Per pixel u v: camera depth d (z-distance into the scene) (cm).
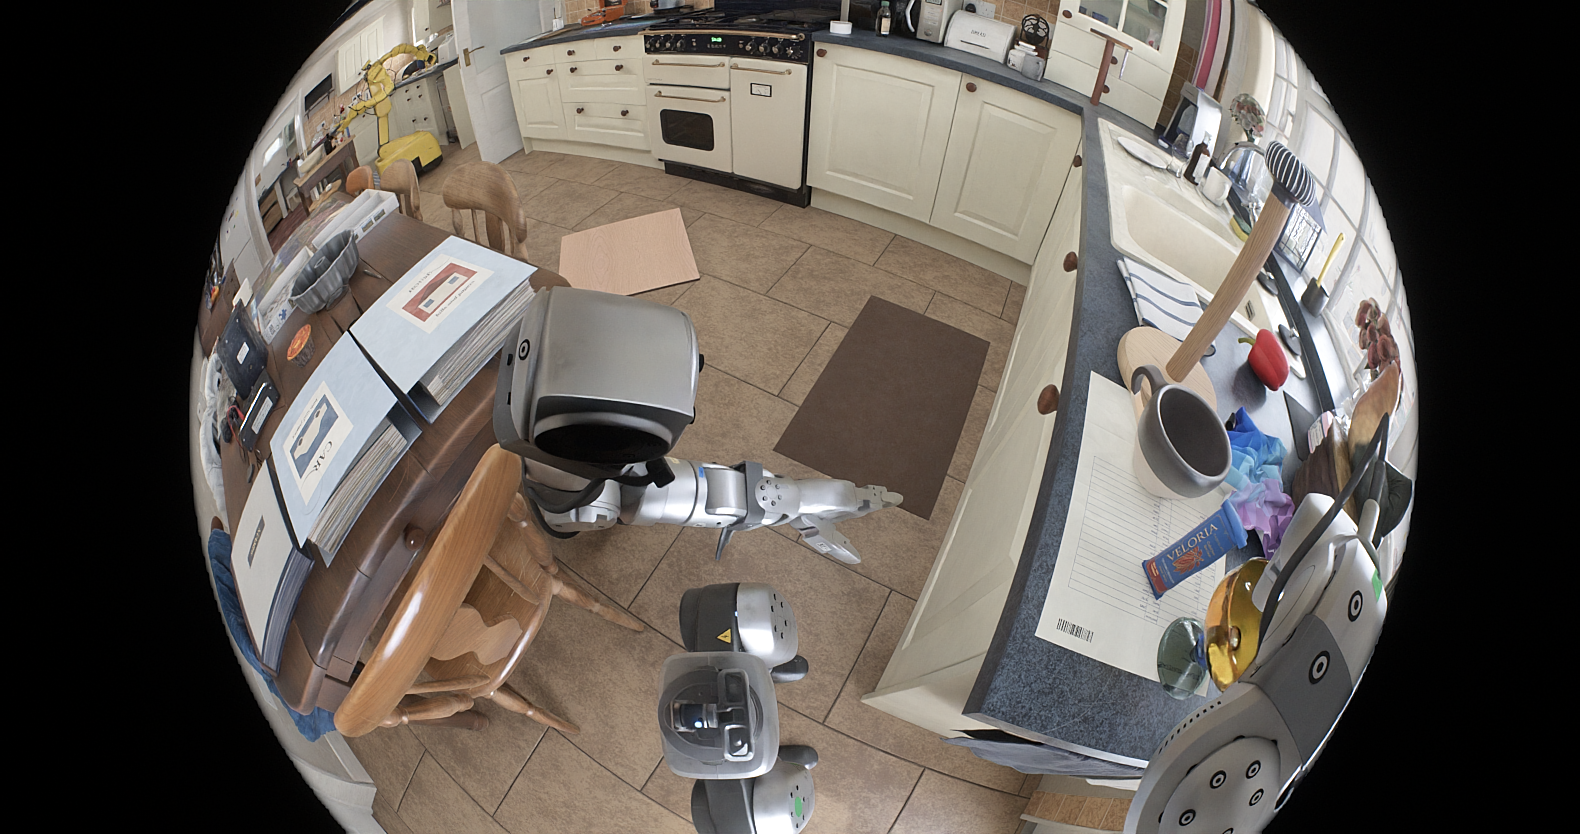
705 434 147.0
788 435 147.5
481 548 44.8
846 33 146.1
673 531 128.6
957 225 187.5
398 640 31.5
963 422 153.5
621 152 248.8
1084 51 119.6
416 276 64.3
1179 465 31.1
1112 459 39.8
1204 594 31.5
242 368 49.3
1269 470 37.5
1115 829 49.3
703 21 163.0
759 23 154.6
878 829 84.9
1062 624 31.1
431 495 60.0
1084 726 26.3
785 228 211.5
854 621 116.9
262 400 49.6
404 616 32.4
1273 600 8.9
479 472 43.1
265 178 237.7
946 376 164.0
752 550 126.9
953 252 205.5
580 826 78.6
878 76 152.4
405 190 100.6
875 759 96.2
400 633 31.7
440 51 225.9
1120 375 46.2
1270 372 44.7
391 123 306.7
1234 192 96.5
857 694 106.0
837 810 88.1
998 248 185.4
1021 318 153.2
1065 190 141.5
